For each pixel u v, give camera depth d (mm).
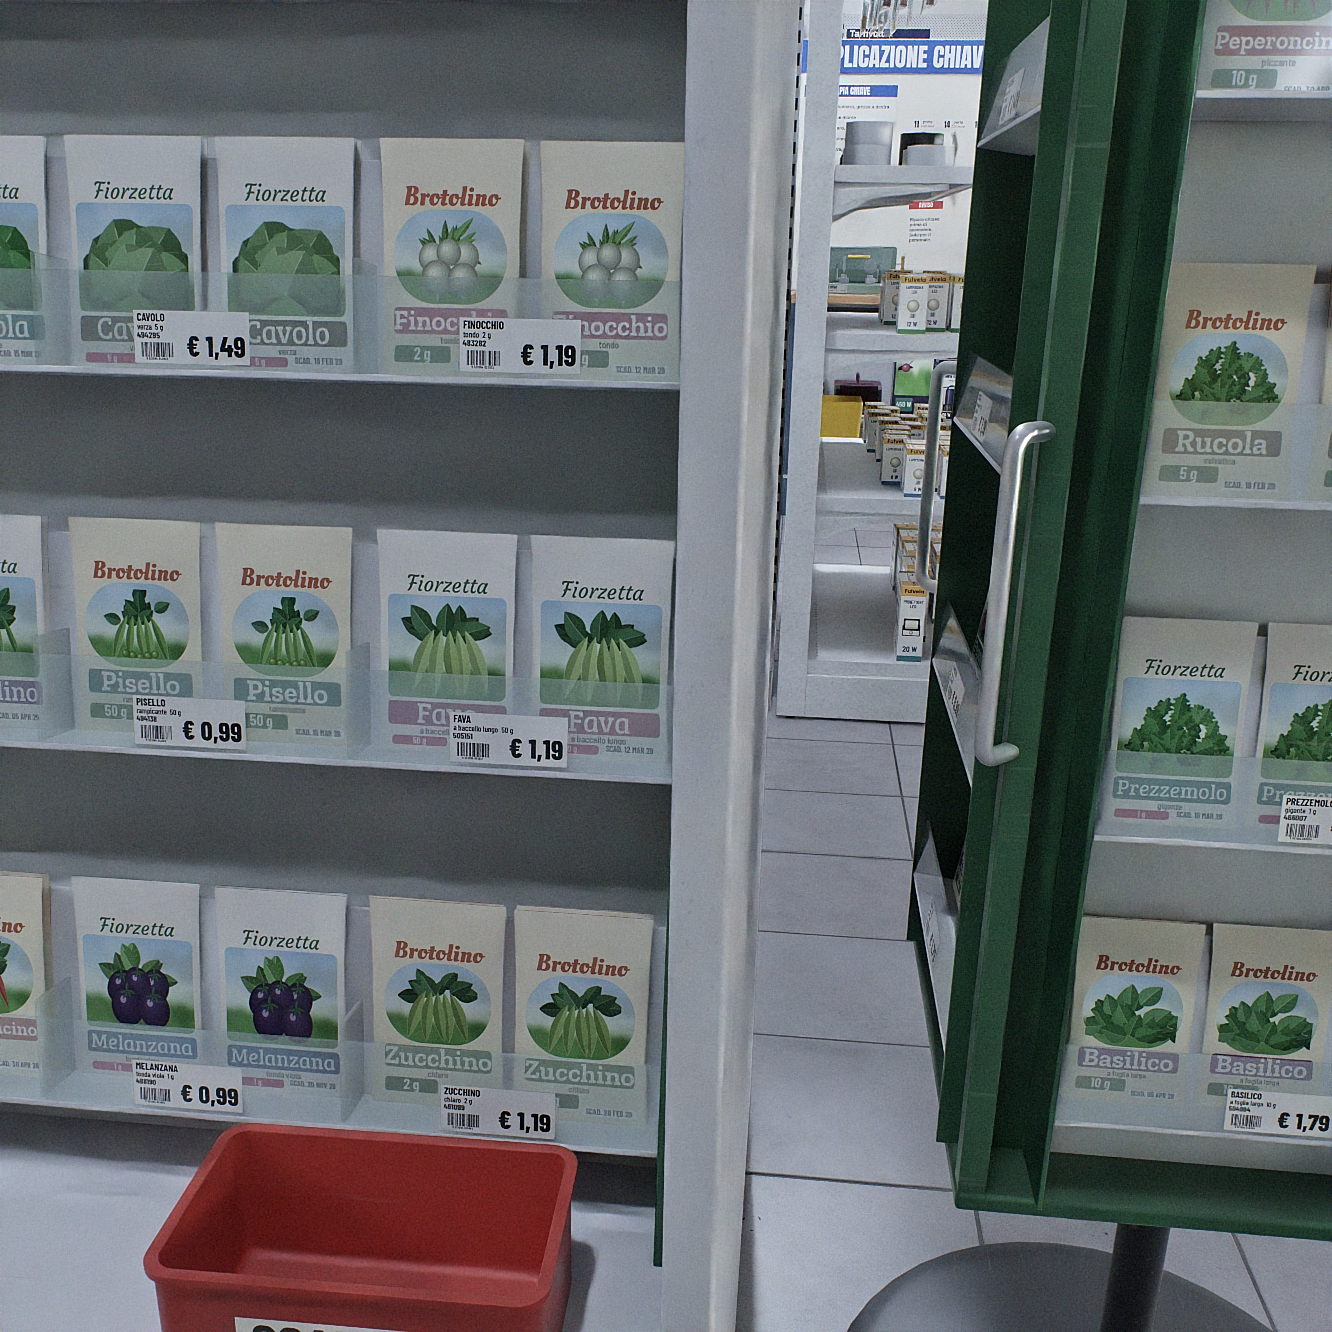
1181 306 747
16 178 767
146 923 806
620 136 769
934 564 3411
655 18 759
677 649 491
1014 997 915
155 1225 785
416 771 826
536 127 773
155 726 765
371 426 804
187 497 821
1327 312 742
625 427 788
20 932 807
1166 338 751
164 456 820
